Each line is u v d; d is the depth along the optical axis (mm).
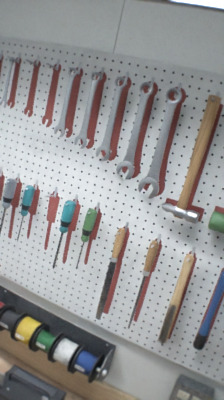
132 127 1020
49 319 1300
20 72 1154
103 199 1099
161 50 965
